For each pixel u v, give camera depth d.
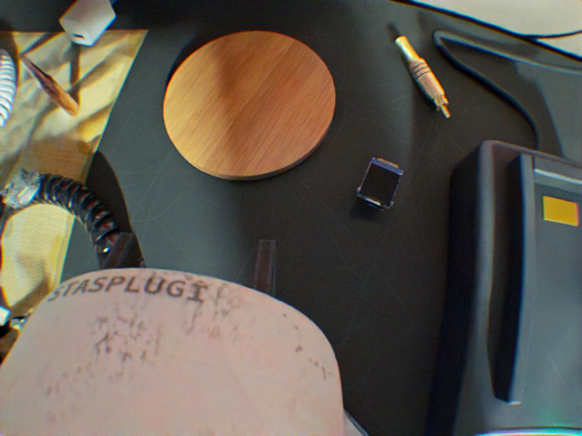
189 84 0.206
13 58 0.226
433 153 0.205
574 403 0.134
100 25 0.218
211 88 0.205
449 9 0.241
